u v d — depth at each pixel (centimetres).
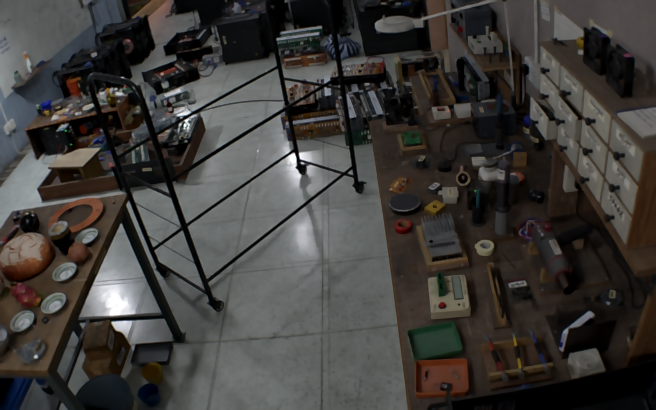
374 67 426.1
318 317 263.4
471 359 133.6
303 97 281.2
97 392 212.7
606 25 145.7
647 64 125.2
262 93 505.2
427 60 317.3
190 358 252.5
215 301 271.4
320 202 343.5
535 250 158.2
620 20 135.6
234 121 463.7
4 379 215.6
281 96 491.8
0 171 465.3
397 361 233.4
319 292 277.7
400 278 163.0
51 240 187.3
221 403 228.1
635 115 98.2
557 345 130.8
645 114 98.0
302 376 234.9
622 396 111.8
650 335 109.3
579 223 168.6
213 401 229.5
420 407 124.6
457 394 124.1
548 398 110.2
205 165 407.5
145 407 230.3
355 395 222.0
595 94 109.5
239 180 381.2
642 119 96.6
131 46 654.6
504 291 150.9
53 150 476.7
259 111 472.2
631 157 95.3
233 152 417.1
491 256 163.8
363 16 519.7
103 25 719.2
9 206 411.3
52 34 575.4
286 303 274.8
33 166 467.4
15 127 496.0
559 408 112.8
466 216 182.0
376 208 329.1
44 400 238.2
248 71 562.5
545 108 150.1
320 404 220.9
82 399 205.8
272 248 313.2
